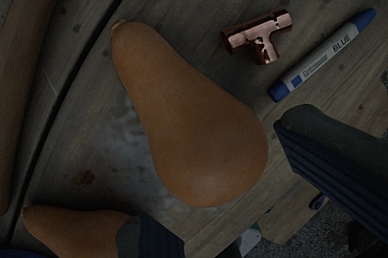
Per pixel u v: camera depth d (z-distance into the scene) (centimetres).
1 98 10.5
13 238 19.6
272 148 17.3
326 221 134.9
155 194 18.1
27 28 9.5
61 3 12.1
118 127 15.7
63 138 15.7
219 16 13.4
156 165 11.7
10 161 13.7
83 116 15.2
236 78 15.0
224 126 9.9
